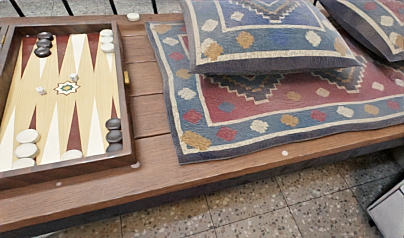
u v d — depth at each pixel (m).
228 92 0.514
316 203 0.919
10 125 0.393
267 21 0.480
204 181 0.405
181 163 0.399
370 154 1.101
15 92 0.433
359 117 0.518
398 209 0.719
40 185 0.352
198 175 0.397
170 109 0.454
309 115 0.500
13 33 0.493
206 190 0.436
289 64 0.478
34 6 1.414
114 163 0.372
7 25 0.504
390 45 0.584
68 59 0.502
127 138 0.382
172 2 1.665
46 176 0.346
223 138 0.435
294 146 0.460
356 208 0.929
